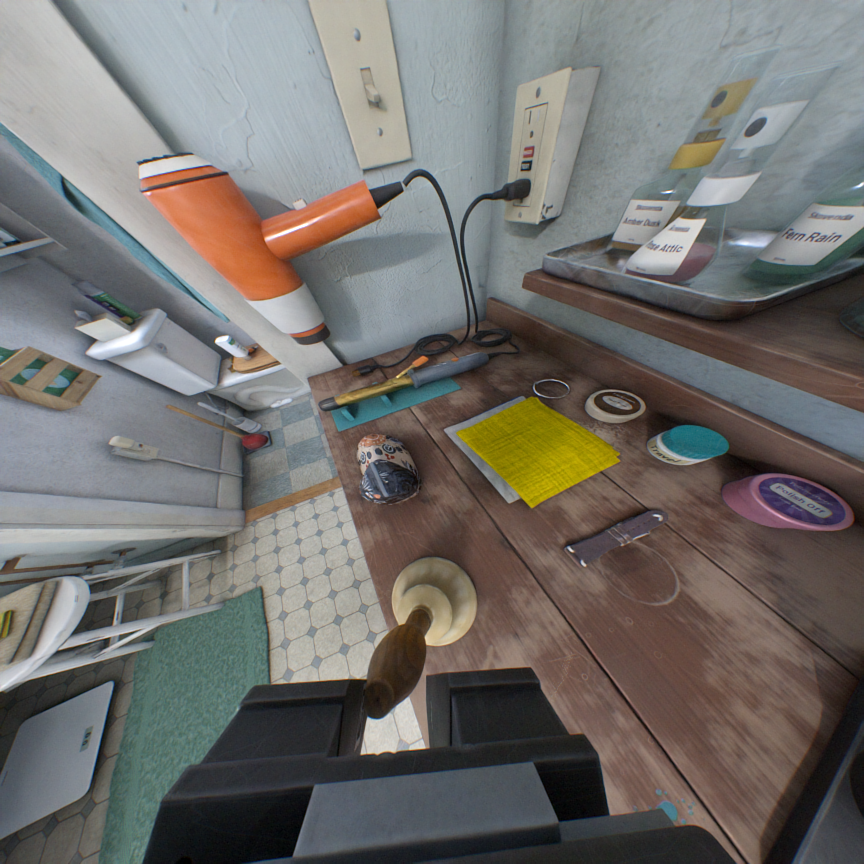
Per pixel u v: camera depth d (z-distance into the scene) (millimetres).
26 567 747
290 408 1653
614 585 208
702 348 143
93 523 679
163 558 1074
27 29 159
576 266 184
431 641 165
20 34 159
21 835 640
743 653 173
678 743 153
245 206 226
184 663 821
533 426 314
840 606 181
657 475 263
